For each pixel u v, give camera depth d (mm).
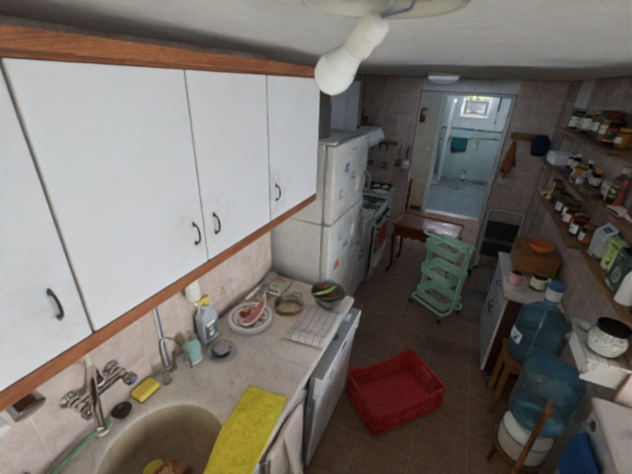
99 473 1111
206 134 977
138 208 819
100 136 697
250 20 688
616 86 2161
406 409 2164
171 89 833
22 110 569
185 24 778
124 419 1259
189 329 1596
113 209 759
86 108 660
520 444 1752
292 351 1610
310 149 1655
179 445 1342
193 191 979
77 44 608
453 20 600
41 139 602
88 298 750
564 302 2182
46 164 618
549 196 2681
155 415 1314
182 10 615
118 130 730
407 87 3855
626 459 1195
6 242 587
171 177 893
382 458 2024
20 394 662
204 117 956
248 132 1161
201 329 1579
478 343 2972
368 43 437
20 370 653
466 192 7286
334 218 2065
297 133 1494
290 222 2152
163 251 923
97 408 944
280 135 1362
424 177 5861
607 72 1817
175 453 1318
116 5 595
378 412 2291
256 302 1884
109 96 696
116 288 811
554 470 1791
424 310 3380
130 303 859
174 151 883
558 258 2398
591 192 1804
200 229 1042
